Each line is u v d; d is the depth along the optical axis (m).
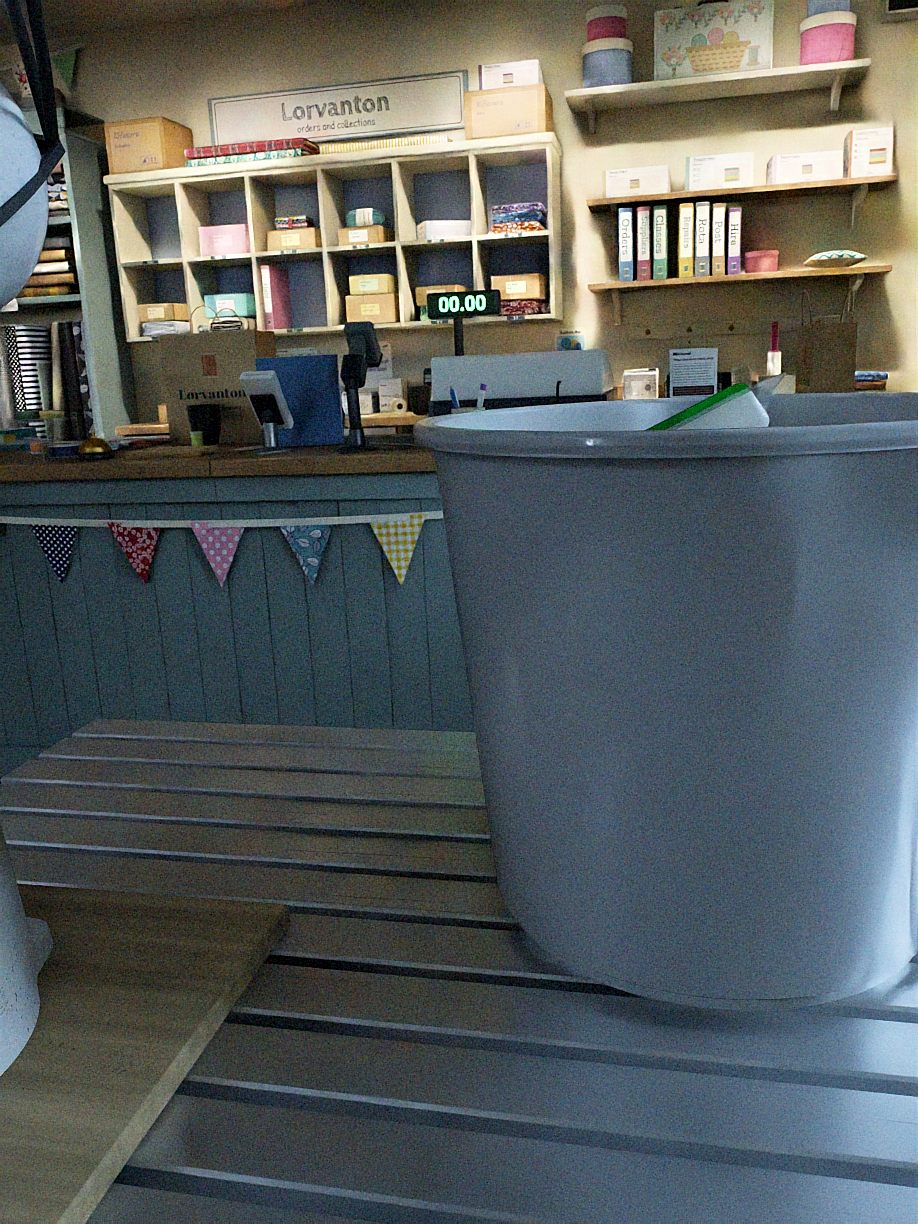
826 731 0.368
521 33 3.781
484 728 0.456
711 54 3.475
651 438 0.334
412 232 3.978
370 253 4.013
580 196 3.875
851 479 0.337
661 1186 0.329
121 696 2.476
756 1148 0.344
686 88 3.533
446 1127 0.370
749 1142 0.346
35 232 0.379
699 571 0.352
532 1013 0.419
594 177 3.848
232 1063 0.398
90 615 2.440
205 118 4.111
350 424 2.274
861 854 0.391
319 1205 0.336
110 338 4.246
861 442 0.325
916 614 0.362
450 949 0.468
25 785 0.695
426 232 3.791
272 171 3.839
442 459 0.430
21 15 0.353
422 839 0.589
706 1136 0.349
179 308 4.119
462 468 0.409
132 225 4.142
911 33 3.514
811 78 3.479
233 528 2.281
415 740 0.732
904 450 0.338
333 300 3.950
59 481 2.352
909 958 0.429
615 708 0.383
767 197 3.684
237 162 3.885
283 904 0.491
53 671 2.502
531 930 0.461
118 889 0.539
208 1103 0.376
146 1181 0.350
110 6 3.837
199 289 4.109
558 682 0.396
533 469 0.372
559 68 3.782
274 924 0.475
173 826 0.610
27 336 4.249
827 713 0.366
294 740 0.743
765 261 3.638
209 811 0.629
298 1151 0.351
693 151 3.752
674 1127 0.354
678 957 0.408
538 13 3.752
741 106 3.682
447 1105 0.370
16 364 4.267
